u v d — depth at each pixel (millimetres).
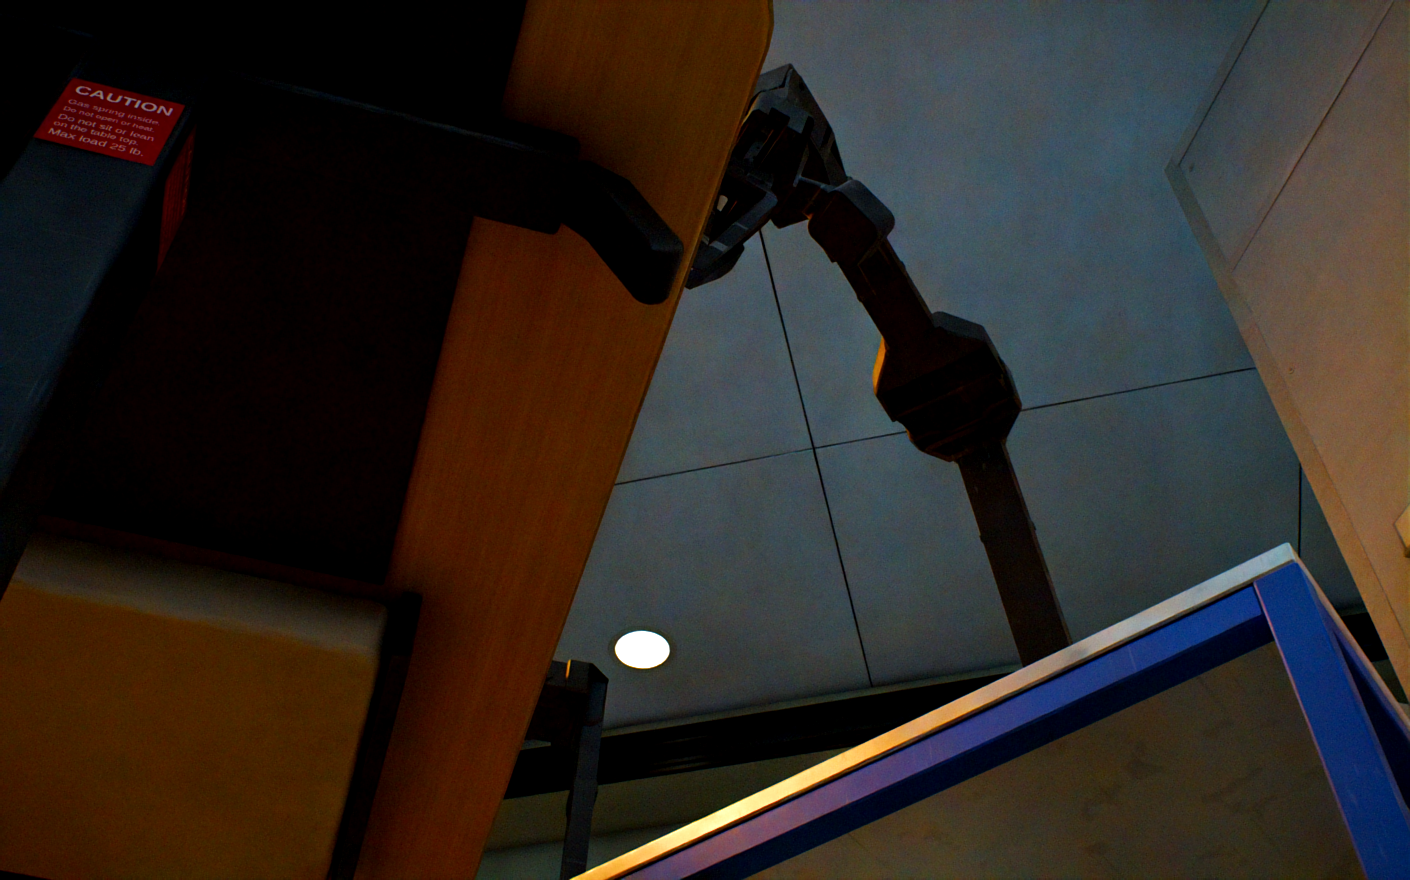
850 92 3508
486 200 725
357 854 1006
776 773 4685
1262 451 4183
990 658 4688
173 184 624
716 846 1008
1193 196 2802
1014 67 3471
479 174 716
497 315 803
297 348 807
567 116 731
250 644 884
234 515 881
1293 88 2540
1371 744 764
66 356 511
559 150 715
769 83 1127
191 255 771
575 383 831
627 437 859
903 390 1298
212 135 695
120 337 589
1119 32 3419
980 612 4563
